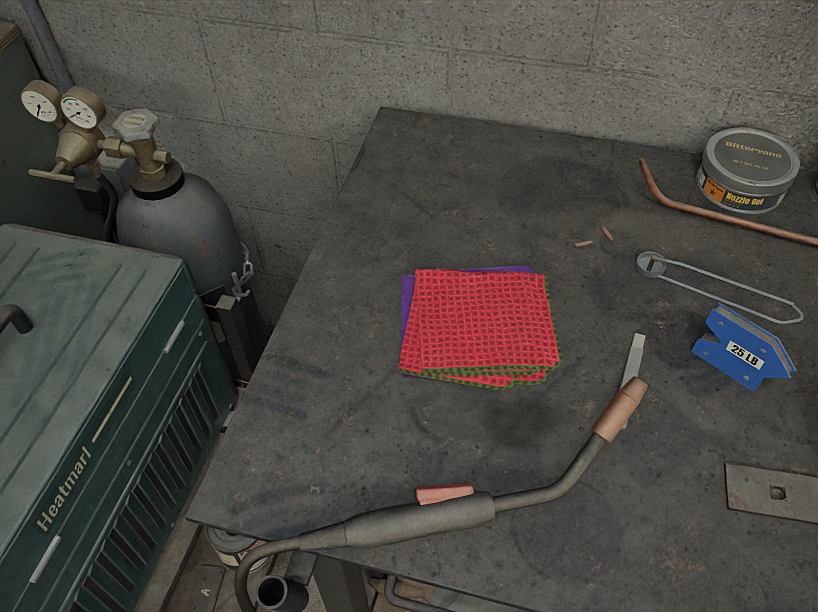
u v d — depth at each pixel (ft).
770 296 2.937
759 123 3.401
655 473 2.480
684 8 3.084
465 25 3.405
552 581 2.261
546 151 3.538
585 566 2.288
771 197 3.183
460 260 3.103
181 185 3.560
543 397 2.674
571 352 2.797
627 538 2.342
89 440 2.658
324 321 2.911
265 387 2.721
